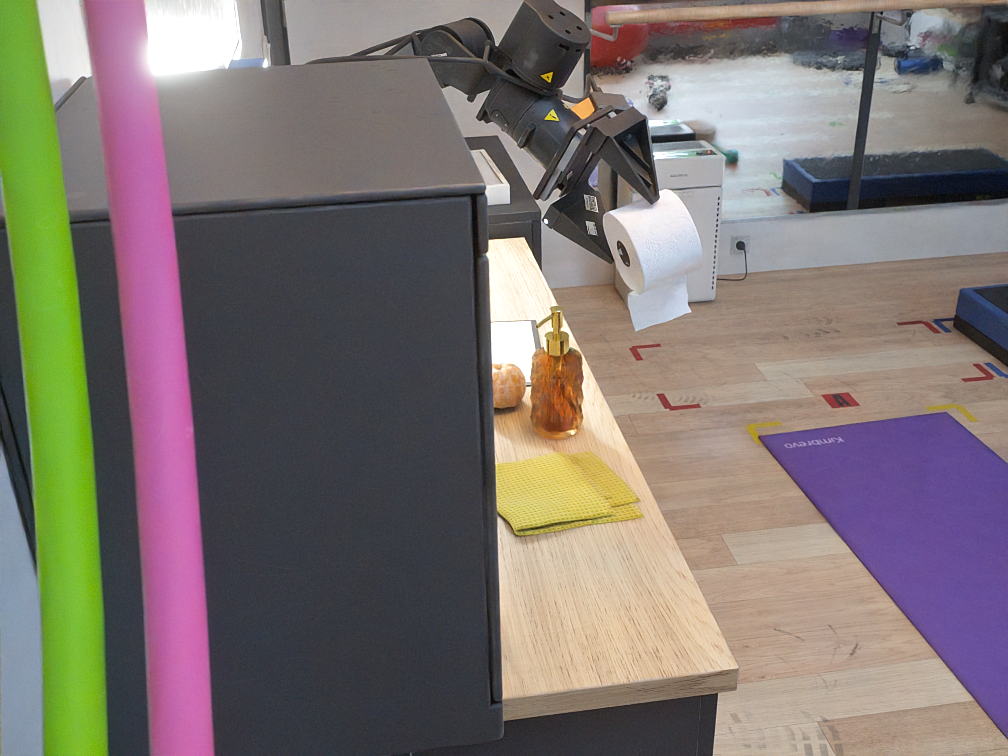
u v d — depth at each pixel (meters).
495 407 1.489
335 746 0.605
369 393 0.509
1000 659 2.306
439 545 0.554
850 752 2.096
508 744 1.043
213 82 0.671
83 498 0.321
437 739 0.614
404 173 0.488
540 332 1.712
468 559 0.561
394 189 0.468
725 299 4.061
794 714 2.188
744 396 3.383
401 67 0.698
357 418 0.514
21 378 0.480
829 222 4.255
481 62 1.076
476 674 0.597
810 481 2.935
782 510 2.827
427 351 0.504
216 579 0.543
